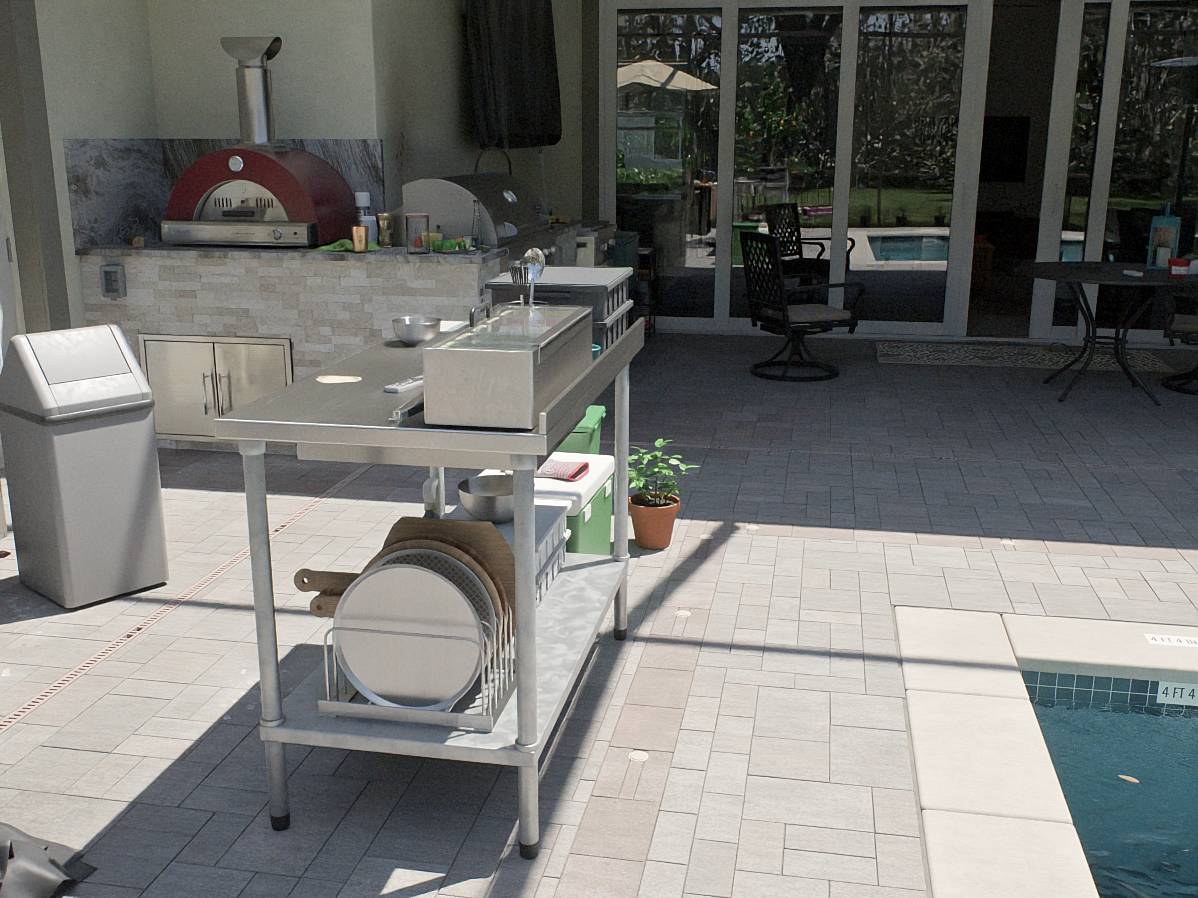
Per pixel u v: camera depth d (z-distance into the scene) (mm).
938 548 4308
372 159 5883
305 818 2598
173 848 2487
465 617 2457
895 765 2823
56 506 3620
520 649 2330
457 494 4945
